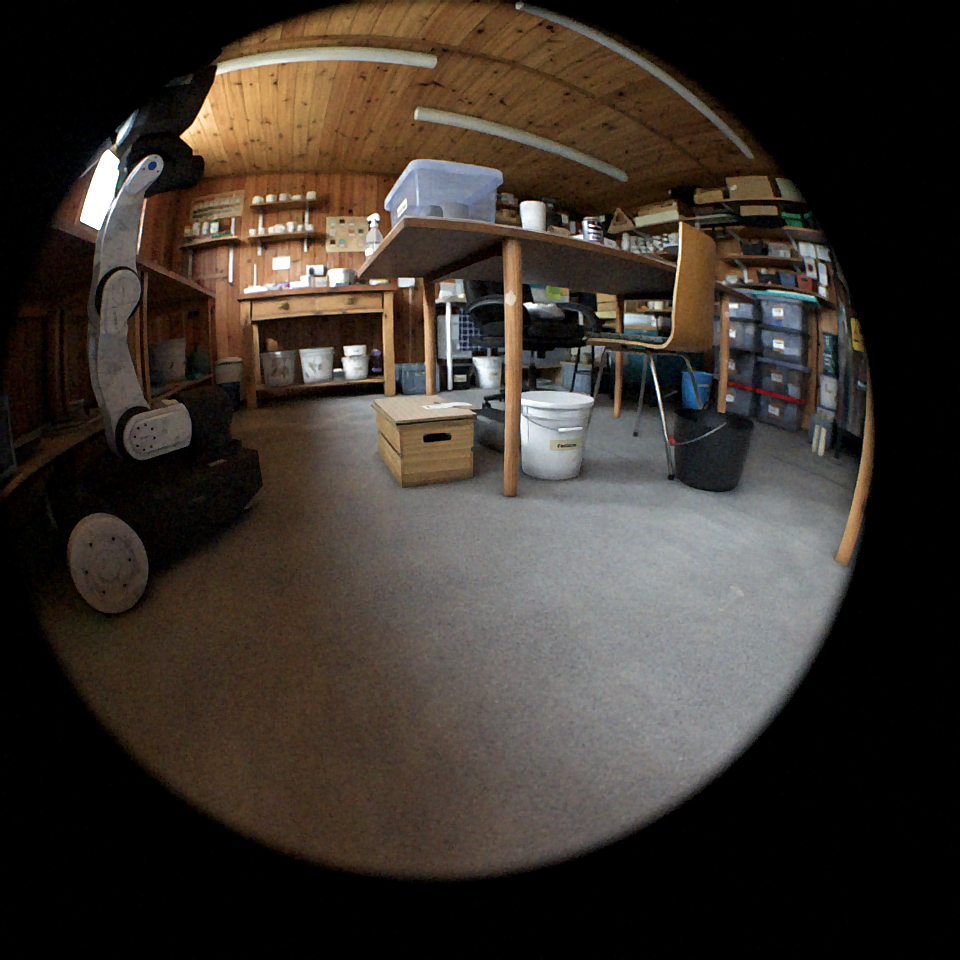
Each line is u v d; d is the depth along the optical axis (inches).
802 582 19.70
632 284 60.60
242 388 117.55
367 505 43.06
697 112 44.37
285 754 13.21
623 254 40.91
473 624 24.02
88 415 35.86
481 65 52.47
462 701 17.61
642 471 50.50
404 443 46.81
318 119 75.95
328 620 24.28
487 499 44.08
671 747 11.50
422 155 104.63
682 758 10.38
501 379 144.59
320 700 17.31
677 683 15.90
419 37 41.99
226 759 11.78
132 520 24.33
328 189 116.41
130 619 20.32
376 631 23.42
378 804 10.95
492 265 53.46
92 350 26.37
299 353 118.76
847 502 28.84
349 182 117.83
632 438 67.56
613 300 129.78
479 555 32.61
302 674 19.13
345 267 125.89
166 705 13.96
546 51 42.61
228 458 37.80
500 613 24.99
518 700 17.36
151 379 65.76
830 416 51.29
